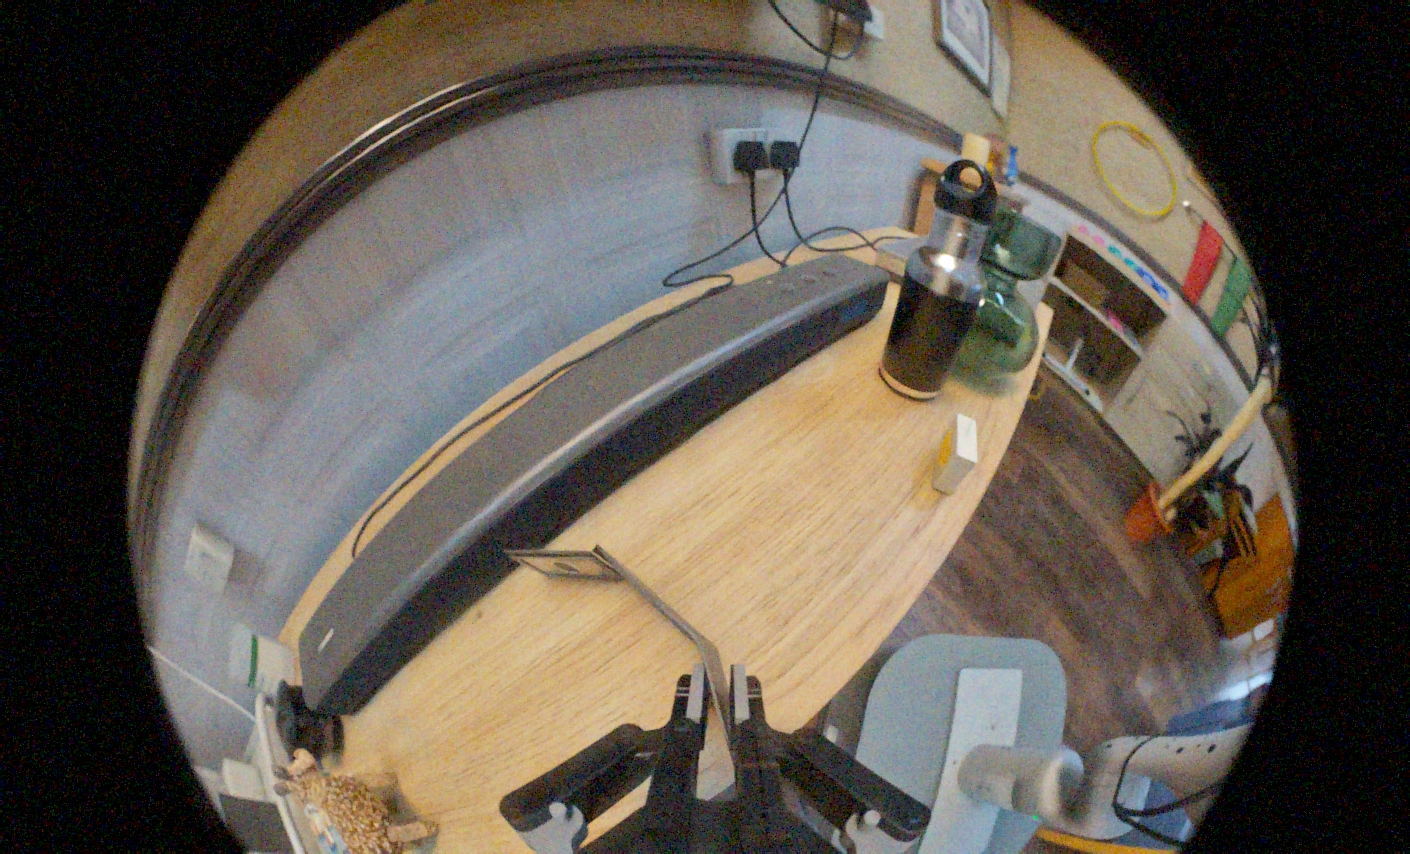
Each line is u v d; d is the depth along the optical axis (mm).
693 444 272
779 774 77
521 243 274
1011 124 440
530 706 178
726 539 229
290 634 195
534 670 191
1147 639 451
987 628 678
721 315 259
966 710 367
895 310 237
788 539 224
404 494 287
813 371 306
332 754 125
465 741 162
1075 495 816
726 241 449
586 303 389
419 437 332
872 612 193
